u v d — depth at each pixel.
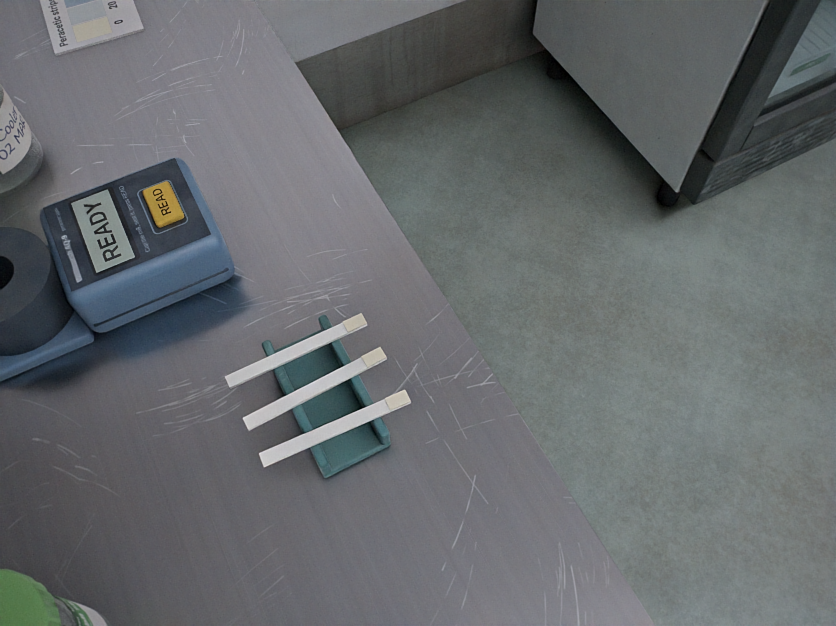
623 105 1.567
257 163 0.541
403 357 0.460
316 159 0.542
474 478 0.421
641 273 1.552
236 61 0.595
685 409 1.398
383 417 0.440
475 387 0.449
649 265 1.562
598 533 1.284
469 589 0.391
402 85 1.747
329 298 0.482
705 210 1.633
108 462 0.428
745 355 1.453
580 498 1.316
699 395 1.412
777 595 1.230
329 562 0.399
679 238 1.596
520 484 0.419
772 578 1.244
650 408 1.400
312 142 0.551
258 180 0.533
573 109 1.791
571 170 1.695
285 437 0.435
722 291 1.528
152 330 0.472
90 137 0.556
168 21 0.621
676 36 1.332
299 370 0.450
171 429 0.438
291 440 0.408
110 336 0.470
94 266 0.438
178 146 0.550
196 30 0.615
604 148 1.727
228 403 0.446
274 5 1.409
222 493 0.418
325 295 0.483
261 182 0.532
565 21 1.630
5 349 0.445
